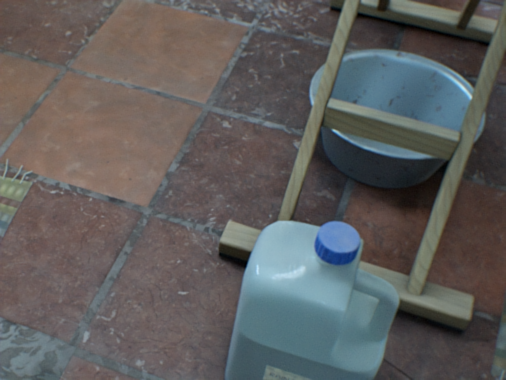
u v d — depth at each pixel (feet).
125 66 5.037
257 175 4.394
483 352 3.639
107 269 3.930
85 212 4.184
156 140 4.572
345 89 4.626
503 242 4.096
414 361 3.600
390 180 4.252
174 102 4.805
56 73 4.976
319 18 5.442
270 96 4.865
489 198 4.308
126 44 5.196
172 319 3.734
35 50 5.132
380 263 3.985
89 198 4.253
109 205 4.221
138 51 5.147
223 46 5.201
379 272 3.791
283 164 4.457
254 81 4.962
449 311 3.645
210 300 3.812
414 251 4.043
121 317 3.737
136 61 5.074
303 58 5.133
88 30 5.292
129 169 4.407
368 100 4.714
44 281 3.872
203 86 4.916
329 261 2.811
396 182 4.270
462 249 4.058
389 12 5.342
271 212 4.207
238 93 4.879
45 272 3.910
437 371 3.567
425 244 3.666
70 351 3.610
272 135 4.620
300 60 5.117
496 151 4.563
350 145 4.137
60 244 4.033
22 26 5.309
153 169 4.410
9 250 4.000
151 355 3.599
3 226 4.097
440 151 3.625
